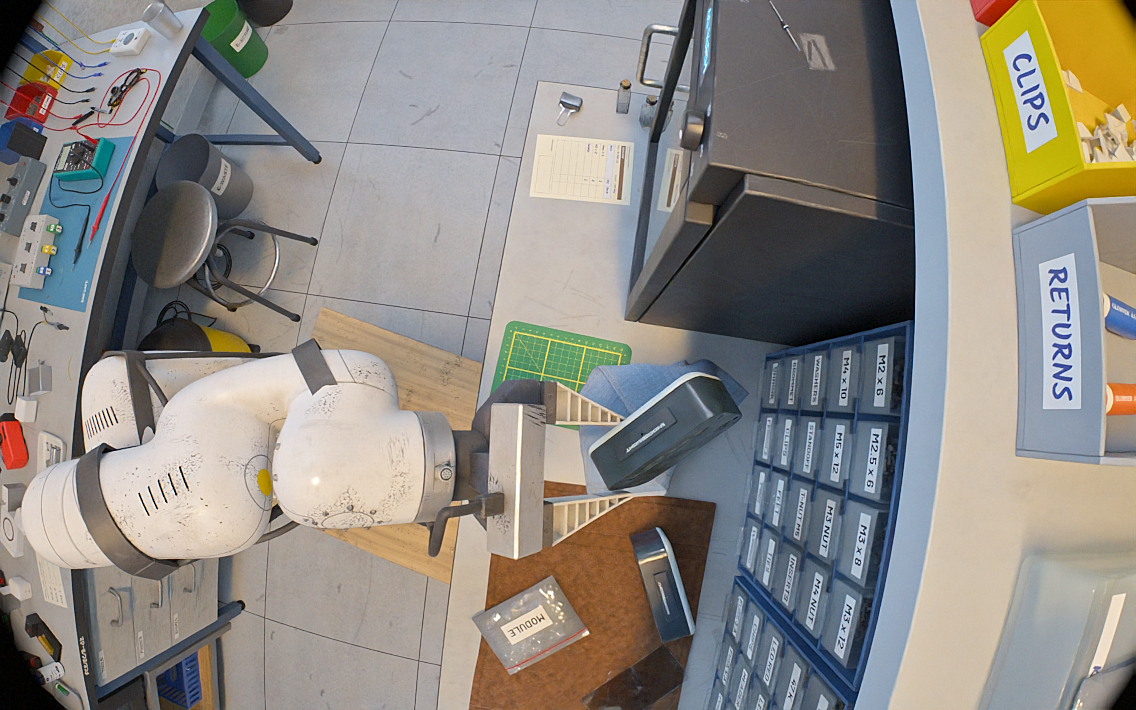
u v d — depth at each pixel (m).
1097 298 0.118
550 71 1.599
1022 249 0.156
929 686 0.140
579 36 1.620
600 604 0.584
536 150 0.659
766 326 0.515
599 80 1.596
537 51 1.610
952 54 0.173
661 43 1.621
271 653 1.343
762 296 0.393
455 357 0.763
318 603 1.371
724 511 0.603
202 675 1.200
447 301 1.495
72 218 0.736
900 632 0.148
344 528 0.267
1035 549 0.147
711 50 0.235
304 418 0.250
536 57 1.606
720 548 0.598
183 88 1.445
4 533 0.628
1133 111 0.163
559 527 0.361
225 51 1.404
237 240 1.514
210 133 1.567
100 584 0.755
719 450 0.613
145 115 0.763
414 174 1.546
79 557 0.202
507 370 0.620
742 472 0.610
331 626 1.363
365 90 1.586
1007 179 0.165
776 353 0.591
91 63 0.790
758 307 0.434
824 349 0.500
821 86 0.223
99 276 0.725
